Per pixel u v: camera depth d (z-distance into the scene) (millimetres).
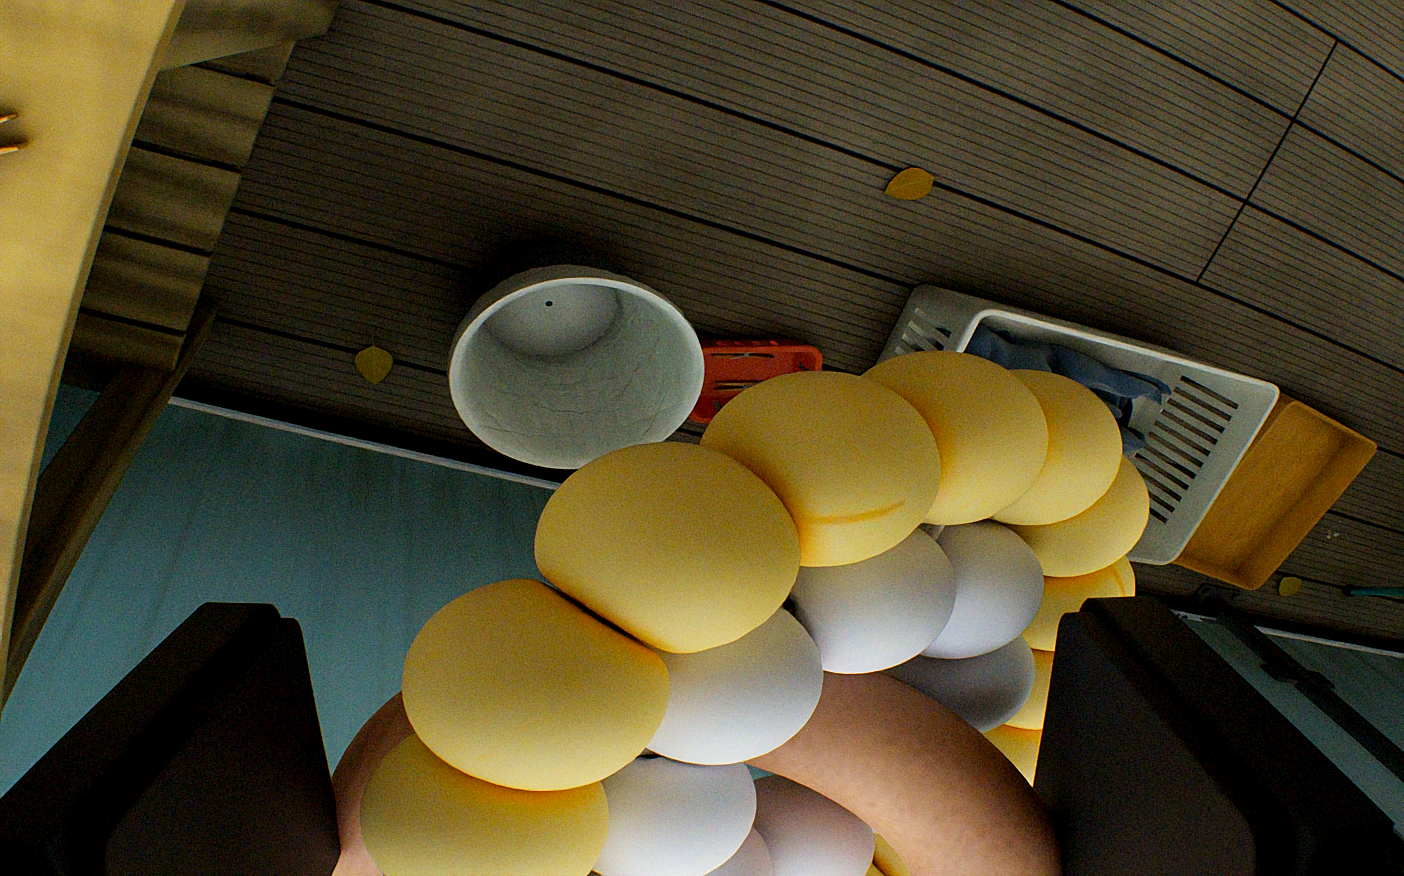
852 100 1203
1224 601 1725
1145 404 1485
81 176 306
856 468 66
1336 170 1379
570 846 63
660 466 63
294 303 1182
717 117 1182
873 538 68
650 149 1184
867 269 1309
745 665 69
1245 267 1423
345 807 93
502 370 1175
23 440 342
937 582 77
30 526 636
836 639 76
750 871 82
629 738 61
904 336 1361
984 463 74
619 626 62
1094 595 98
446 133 1129
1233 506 1626
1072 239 1347
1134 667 76
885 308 1339
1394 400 1606
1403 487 1708
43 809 53
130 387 882
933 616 77
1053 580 99
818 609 76
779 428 67
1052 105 1253
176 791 63
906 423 69
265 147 1093
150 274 896
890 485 67
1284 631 1731
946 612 79
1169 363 1460
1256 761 60
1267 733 63
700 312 1291
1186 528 1373
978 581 85
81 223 313
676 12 1116
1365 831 52
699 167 1206
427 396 1270
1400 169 1401
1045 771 92
